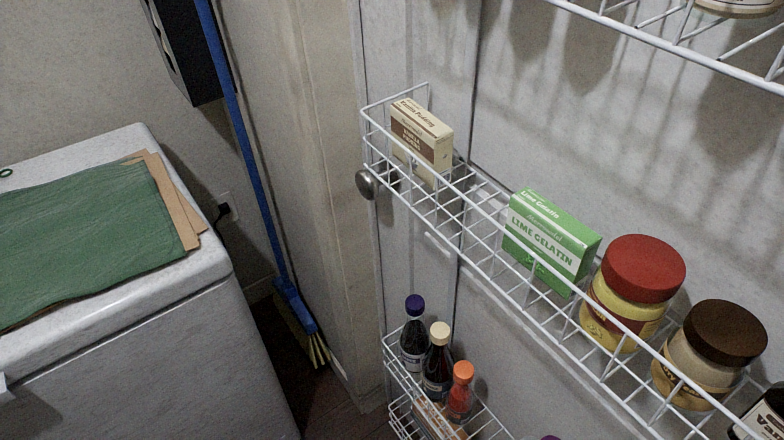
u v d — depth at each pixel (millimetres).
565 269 457
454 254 762
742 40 325
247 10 818
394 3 614
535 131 514
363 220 967
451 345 956
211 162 1383
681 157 394
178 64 998
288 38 686
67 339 760
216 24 996
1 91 1017
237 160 1428
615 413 618
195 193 1410
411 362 932
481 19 509
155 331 858
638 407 565
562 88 461
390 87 711
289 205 1173
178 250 831
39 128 1093
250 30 850
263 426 1248
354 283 1072
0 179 999
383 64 699
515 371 783
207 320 916
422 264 918
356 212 941
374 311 1188
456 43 558
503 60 508
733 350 341
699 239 413
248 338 1016
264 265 1739
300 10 647
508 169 578
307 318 1419
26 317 742
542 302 630
